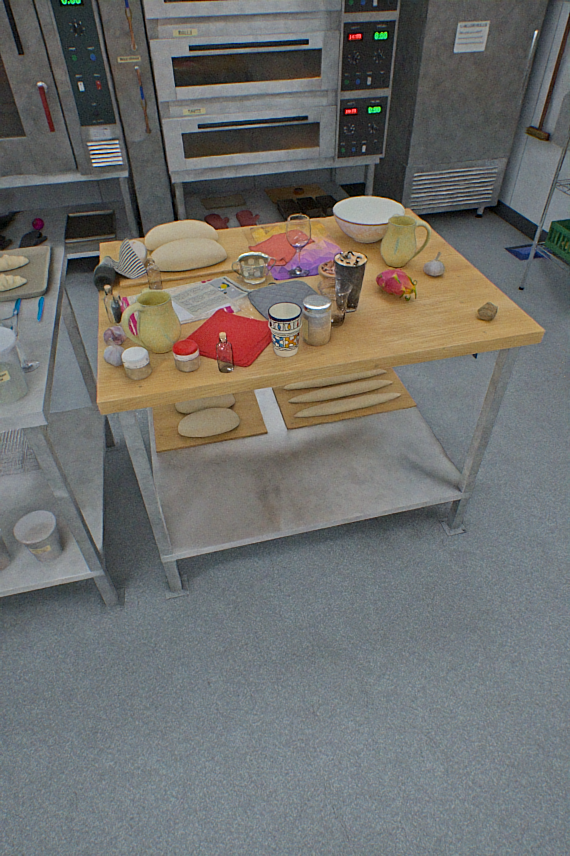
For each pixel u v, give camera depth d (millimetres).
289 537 2032
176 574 1801
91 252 3474
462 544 1998
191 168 3273
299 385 2304
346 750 1500
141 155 3217
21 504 1887
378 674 1652
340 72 3122
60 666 1685
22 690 1633
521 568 1919
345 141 3381
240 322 1451
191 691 1623
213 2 2772
